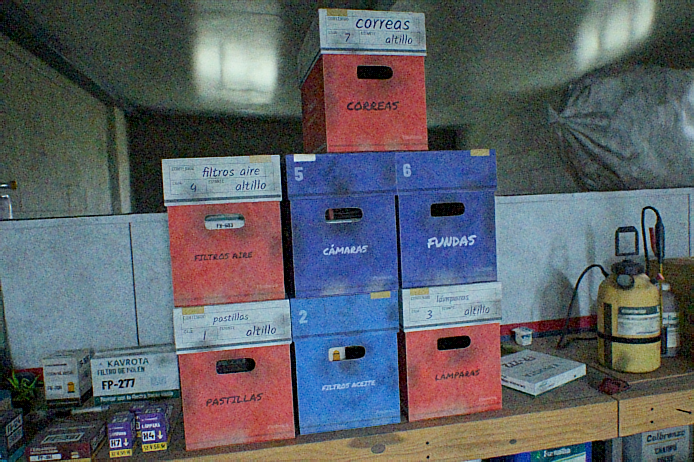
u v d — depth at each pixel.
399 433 1.165
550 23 2.906
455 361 1.226
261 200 1.118
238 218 1.165
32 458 1.055
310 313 1.158
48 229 1.566
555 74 3.950
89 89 4.397
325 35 1.127
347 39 1.138
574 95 2.249
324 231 1.147
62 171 3.834
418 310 1.198
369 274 1.171
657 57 3.374
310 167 1.130
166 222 1.628
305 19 2.981
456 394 1.230
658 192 1.941
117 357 1.411
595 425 1.257
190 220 1.101
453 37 3.207
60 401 1.390
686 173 2.171
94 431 1.121
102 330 1.607
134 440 1.122
